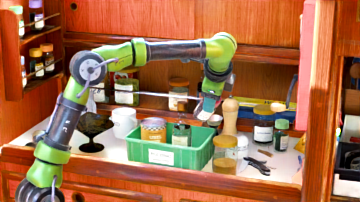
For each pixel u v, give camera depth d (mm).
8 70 1932
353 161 1711
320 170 1165
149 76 2494
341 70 1270
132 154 1851
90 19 2192
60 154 1355
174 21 2099
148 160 1841
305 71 1289
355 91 2013
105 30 2187
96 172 1826
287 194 1661
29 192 1358
